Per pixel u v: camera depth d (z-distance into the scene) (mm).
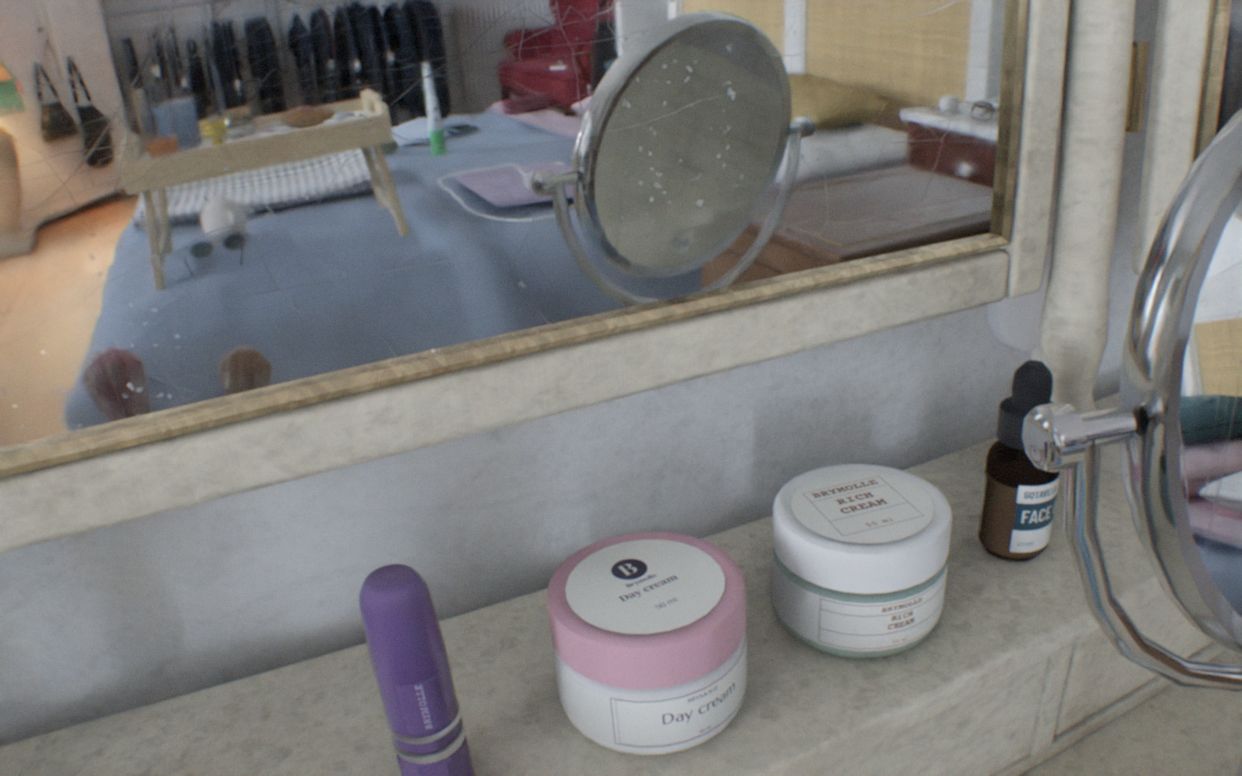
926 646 296
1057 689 324
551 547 381
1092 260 338
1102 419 159
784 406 407
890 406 435
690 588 266
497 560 372
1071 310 348
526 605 340
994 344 453
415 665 227
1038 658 294
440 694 235
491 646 318
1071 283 345
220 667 336
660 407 379
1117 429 158
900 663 290
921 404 444
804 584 292
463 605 372
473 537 363
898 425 442
